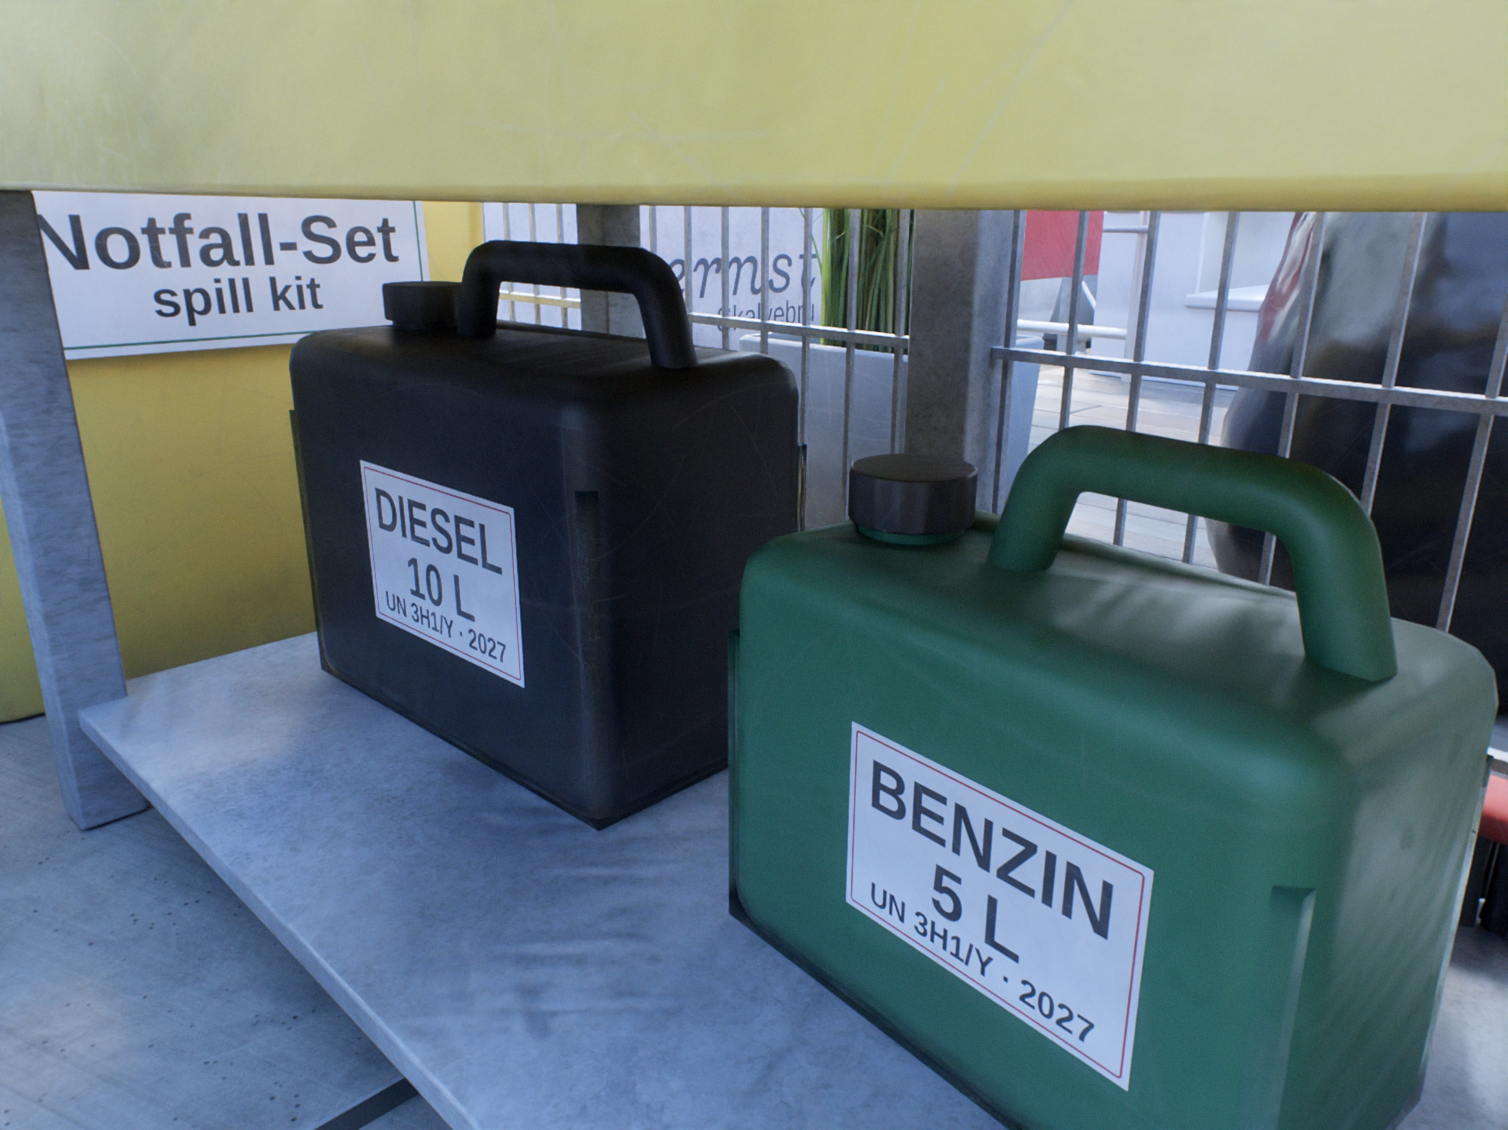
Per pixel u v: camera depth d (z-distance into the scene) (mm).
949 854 393
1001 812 370
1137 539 1405
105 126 401
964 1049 407
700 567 594
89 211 850
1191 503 360
